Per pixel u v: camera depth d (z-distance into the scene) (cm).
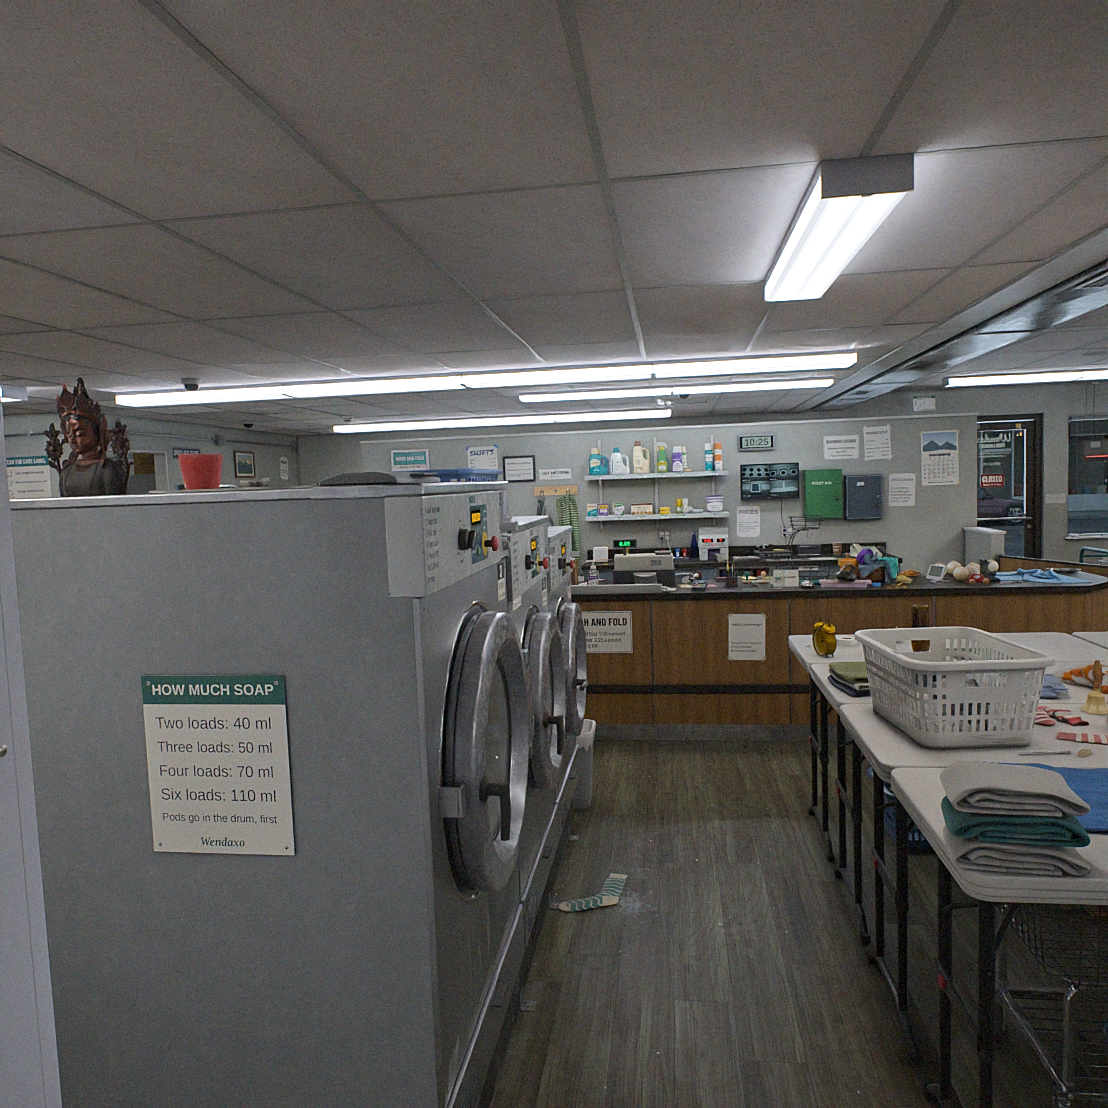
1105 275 313.8
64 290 295.9
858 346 501.2
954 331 451.1
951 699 225.8
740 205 231.2
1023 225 260.8
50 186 198.0
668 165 199.9
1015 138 191.0
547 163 195.6
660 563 541.7
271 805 165.9
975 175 214.1
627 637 519.9
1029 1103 213.0
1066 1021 196.2
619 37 141.1
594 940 297.1
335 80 151.9
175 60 143.4
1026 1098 214.8
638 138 183.4
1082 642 358.9
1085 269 317.5
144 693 168.0
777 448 739.7
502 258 276.0
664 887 333.8
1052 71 158.6
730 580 528.8
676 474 728.6
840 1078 224.6
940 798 195.2
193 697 166.5
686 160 197.1
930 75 158.8
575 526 760.1
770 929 299.9
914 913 306.9
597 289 326.6
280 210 220.7
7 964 62.0
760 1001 259.0
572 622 340.1
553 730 297.1
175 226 231.0
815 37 143.2
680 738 520.8
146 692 167.9
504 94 159.9
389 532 158.5
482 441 776.9
